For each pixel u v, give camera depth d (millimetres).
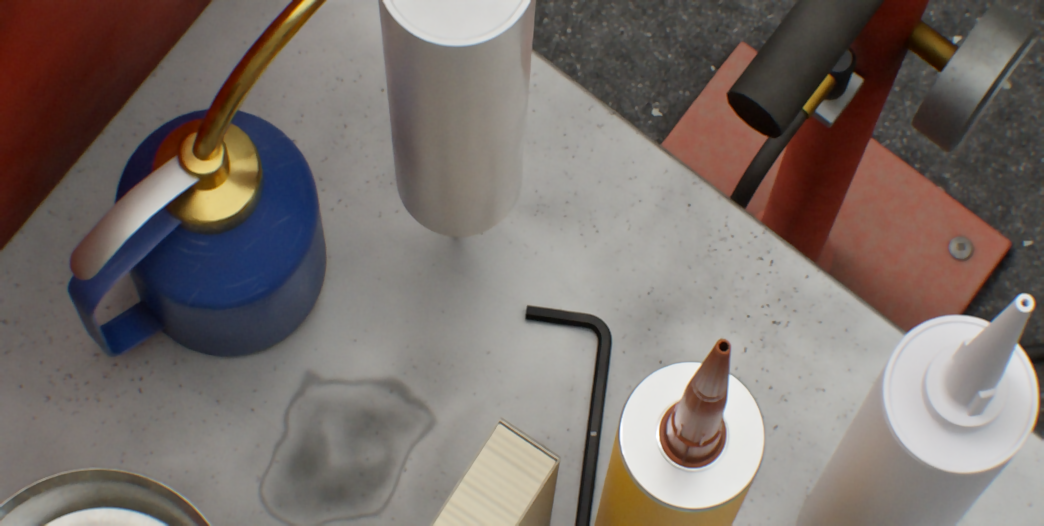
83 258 951
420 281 1079
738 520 1055
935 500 870
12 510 1009
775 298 1081
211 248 987
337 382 1066
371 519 1051
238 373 1066
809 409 1069
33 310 1071
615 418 1065
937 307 1720
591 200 1091
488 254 1083
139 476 1011
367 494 1054
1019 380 842
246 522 1049
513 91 890
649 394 846
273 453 1057
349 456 1058
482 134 909
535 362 1071
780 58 1147
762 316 1079
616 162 1096
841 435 1066
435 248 1083
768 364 1073
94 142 1092
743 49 1767
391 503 1053
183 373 1066
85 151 1091
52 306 1072
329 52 1106
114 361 1066
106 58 1044
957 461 834
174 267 994
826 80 1290
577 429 1064
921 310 1719
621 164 1096
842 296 1082
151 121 1095
